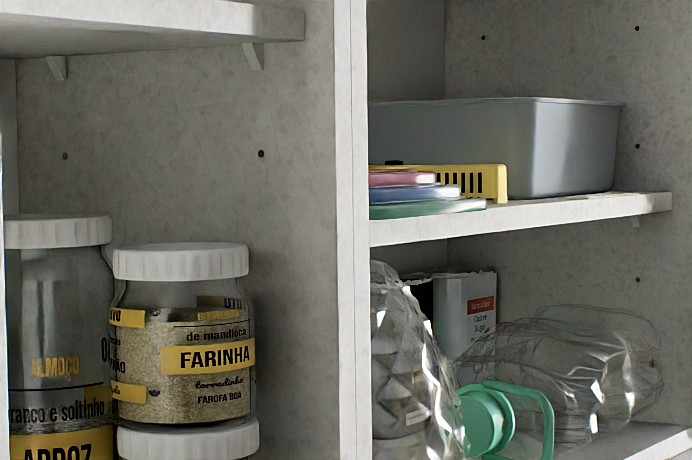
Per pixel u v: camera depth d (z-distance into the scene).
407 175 1.164
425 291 1.354
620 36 1.390
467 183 1.141
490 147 1.208
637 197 1.299
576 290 1.431
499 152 1.204
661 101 1.371
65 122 0.978
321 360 0.873
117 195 0.956
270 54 0.881
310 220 0.871
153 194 0.939
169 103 0.927
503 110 1.197
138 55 0.939
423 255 1.470
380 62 1.395
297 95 0.871
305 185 0.872
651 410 1.394
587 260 1.422
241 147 0.897
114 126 0.954
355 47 0.874
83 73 0.967
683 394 1.376
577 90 1.418
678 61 1.360
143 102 0.939
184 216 0.925
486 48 1.471
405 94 1.434
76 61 0.970
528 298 1.460
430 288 1.362
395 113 1.251
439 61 1.489
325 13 0.857
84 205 0.973
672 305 1.377
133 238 0.950
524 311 1.464
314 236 0.870
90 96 0.964
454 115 1.222
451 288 1.394
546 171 1.227
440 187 1.152
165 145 0.931
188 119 0.919
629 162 1.392
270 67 0.881
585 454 1.255
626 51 1.388
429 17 1.470
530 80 1.446
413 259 1.454
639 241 1.391
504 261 1.473
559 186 1.254
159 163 0.934
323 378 0.873
